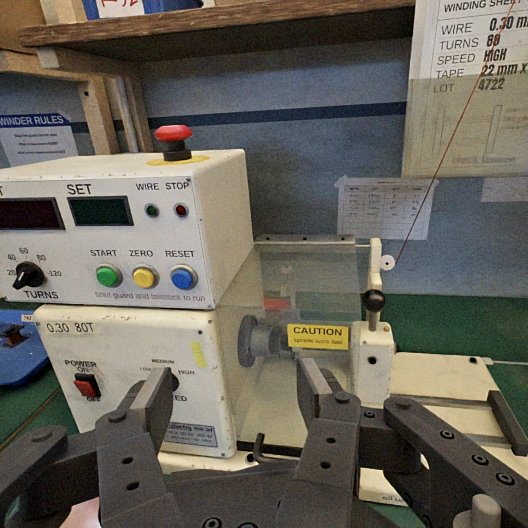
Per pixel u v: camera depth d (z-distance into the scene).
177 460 0.451
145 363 0.394
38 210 0.347
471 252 0.805
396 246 0.829
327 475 0.072
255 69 0.720
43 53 0.536
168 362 0.387
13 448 0.092
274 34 0.543
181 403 0.412
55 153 0.873
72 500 0.096
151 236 0.340
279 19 0.448
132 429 0.099
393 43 0.662
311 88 0.718
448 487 0.084
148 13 0.492
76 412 0.452
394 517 0.400
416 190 0.766
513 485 0.076
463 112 0.407
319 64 0.697
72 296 0.390
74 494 0.096
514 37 0.405
